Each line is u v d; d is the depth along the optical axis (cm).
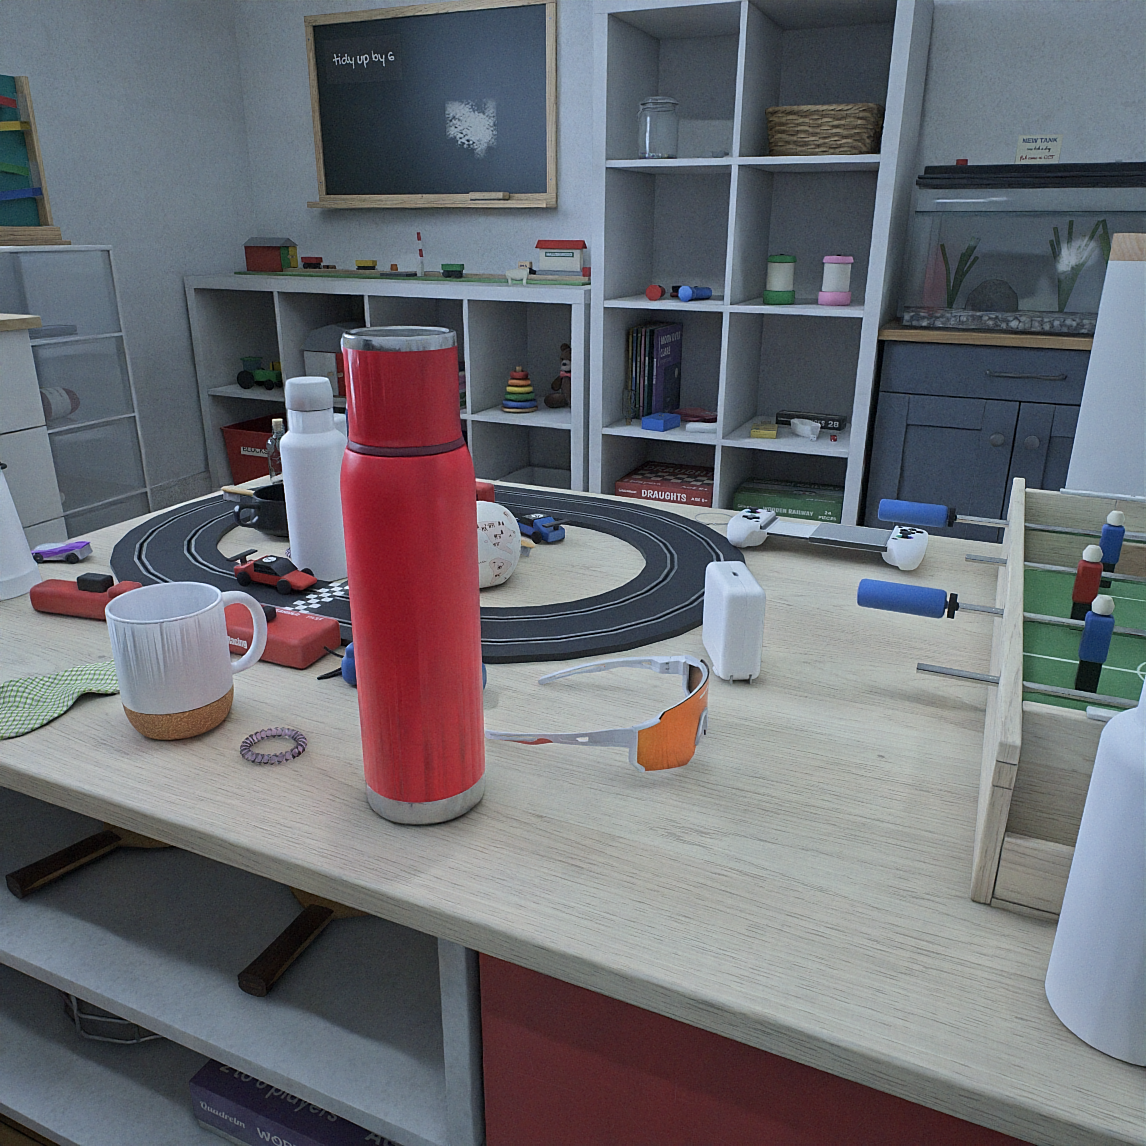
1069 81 232.7
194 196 318.4
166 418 321.4
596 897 57.3
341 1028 78.6
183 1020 79.3
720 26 248.4
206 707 74.0
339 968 84.9
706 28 251.0
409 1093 72.7
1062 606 93.9
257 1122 89.7
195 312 317.7
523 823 64.4
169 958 86.0
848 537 114.7
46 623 96.0
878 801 67.1
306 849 61.5
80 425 245.4
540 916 55.7
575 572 111.0
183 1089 99.0
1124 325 141.7
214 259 330.3
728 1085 55.8
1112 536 95.3
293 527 105.8
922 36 226.0
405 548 56.8
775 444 250.4
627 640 90.9
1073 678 78.9
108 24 280.4
